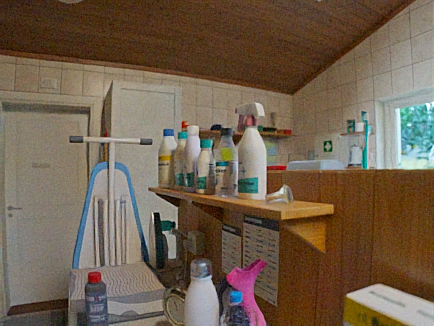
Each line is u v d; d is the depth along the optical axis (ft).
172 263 4.086
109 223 4.076
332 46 9.536
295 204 1.900
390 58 8.265
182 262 4.361
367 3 7.645
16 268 8.123
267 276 2.479
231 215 3.065
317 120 11.223
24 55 7.659
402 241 1.402
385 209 1.499
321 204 1.868
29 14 6.501
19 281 8.152
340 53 9.983
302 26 8.416
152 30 7.848
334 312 1.797
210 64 9.865
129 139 4.052
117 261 4.184
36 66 7.867
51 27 7.032
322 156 10.318
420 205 1.321
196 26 7.955
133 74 9.264
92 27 7.325
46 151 8.572
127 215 4.169
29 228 8.320
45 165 8.560
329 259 1.861
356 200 1.678
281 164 12.196
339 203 1.798
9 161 8.068
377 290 1.324
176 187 3.698
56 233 8.701
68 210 8.896
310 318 1.994
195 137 3.294
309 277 2.025
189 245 3.637
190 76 10.170
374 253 1.553
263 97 11.760
